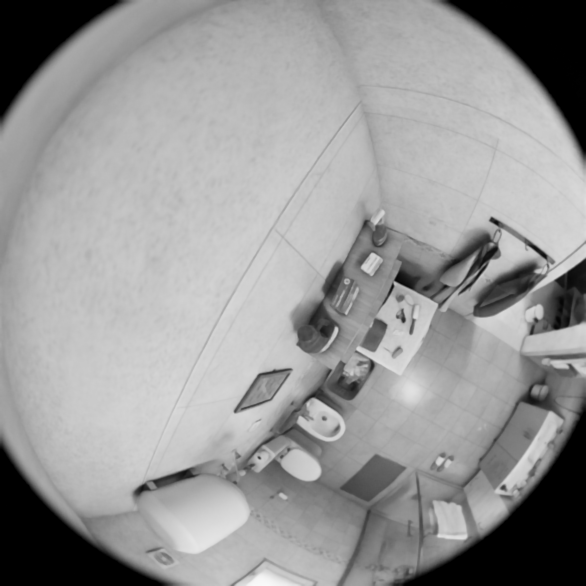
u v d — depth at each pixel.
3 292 0.090
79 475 0.203
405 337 1.337
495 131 0.256
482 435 1.121
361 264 0.937
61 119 0.082
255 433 1.261
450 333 1.784
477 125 0.297
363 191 0.825
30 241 0.125
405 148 0.624
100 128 0.146
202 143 0.283
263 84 0.285
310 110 0.405
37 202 0.117
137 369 0.362
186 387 0.506
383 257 0.896
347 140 0.575
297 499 1.424
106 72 0.091
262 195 0.440
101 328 0.271
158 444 0.494
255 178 0.403
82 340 0.242
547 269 0.366
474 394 1.404
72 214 0.174
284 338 0.846
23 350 0.129
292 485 1.649
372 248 0.932
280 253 0.582
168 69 0.158
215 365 0.575
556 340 0.569
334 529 0.990
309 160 0.494
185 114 0.231
